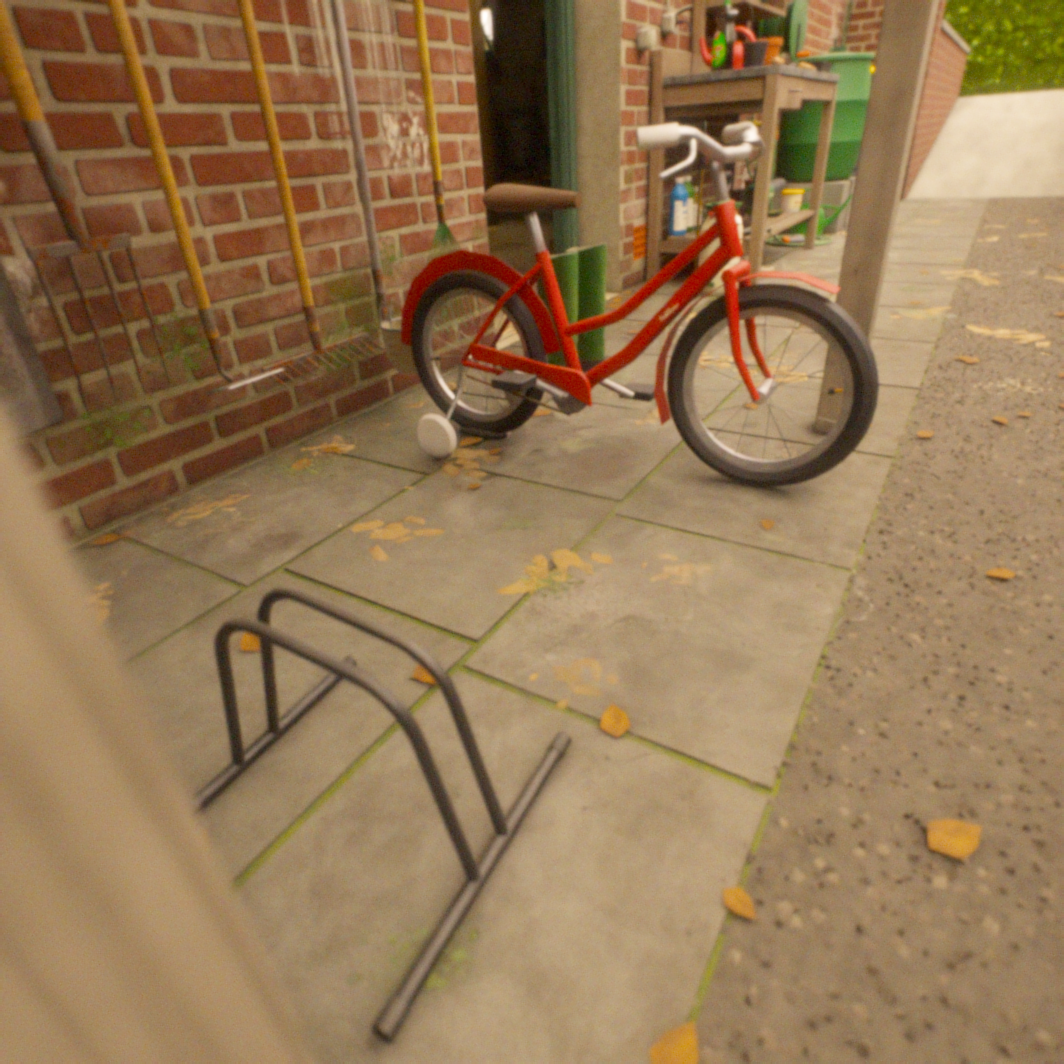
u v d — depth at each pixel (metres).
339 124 1.638
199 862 0.216
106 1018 0.199
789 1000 0.572
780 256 3.778
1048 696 0.852
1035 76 8.931
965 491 1.324
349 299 1.791
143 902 0.201
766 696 0.876
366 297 1.840
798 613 1.020
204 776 0.814
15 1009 0.175
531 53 6.975
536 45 6.915
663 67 2.880
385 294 1.897
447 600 1.100
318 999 0.592
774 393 1.860
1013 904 0.632
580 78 2.807
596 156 2.918
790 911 0.636
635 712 0.864
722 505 1.326
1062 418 1.606
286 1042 0.275
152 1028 0.214
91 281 1.256
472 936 0.631
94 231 1.242
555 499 1.388
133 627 1.087
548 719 0.863
